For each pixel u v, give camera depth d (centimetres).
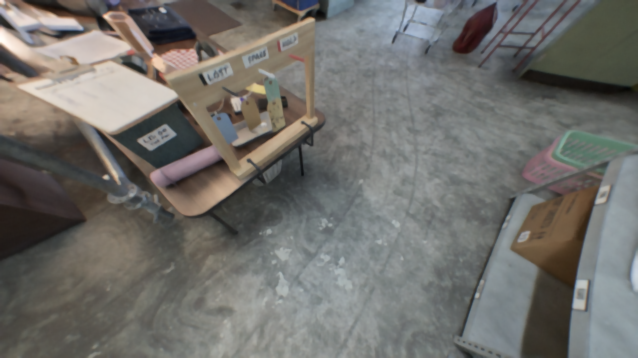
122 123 57.8
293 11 300.0
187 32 123.3
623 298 79.7
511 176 170.5
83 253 129.6
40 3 124.3
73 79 65.7
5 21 105.4
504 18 321.0
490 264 124.5
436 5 245.2
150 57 112.8
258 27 300.0
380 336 110.4
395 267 128.5
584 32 206.2
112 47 113.6
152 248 130.7
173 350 106.4
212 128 54.6
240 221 141.1
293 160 172.2
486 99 224.6
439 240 139.2
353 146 183.6
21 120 181.5
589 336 73.3
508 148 187.0
